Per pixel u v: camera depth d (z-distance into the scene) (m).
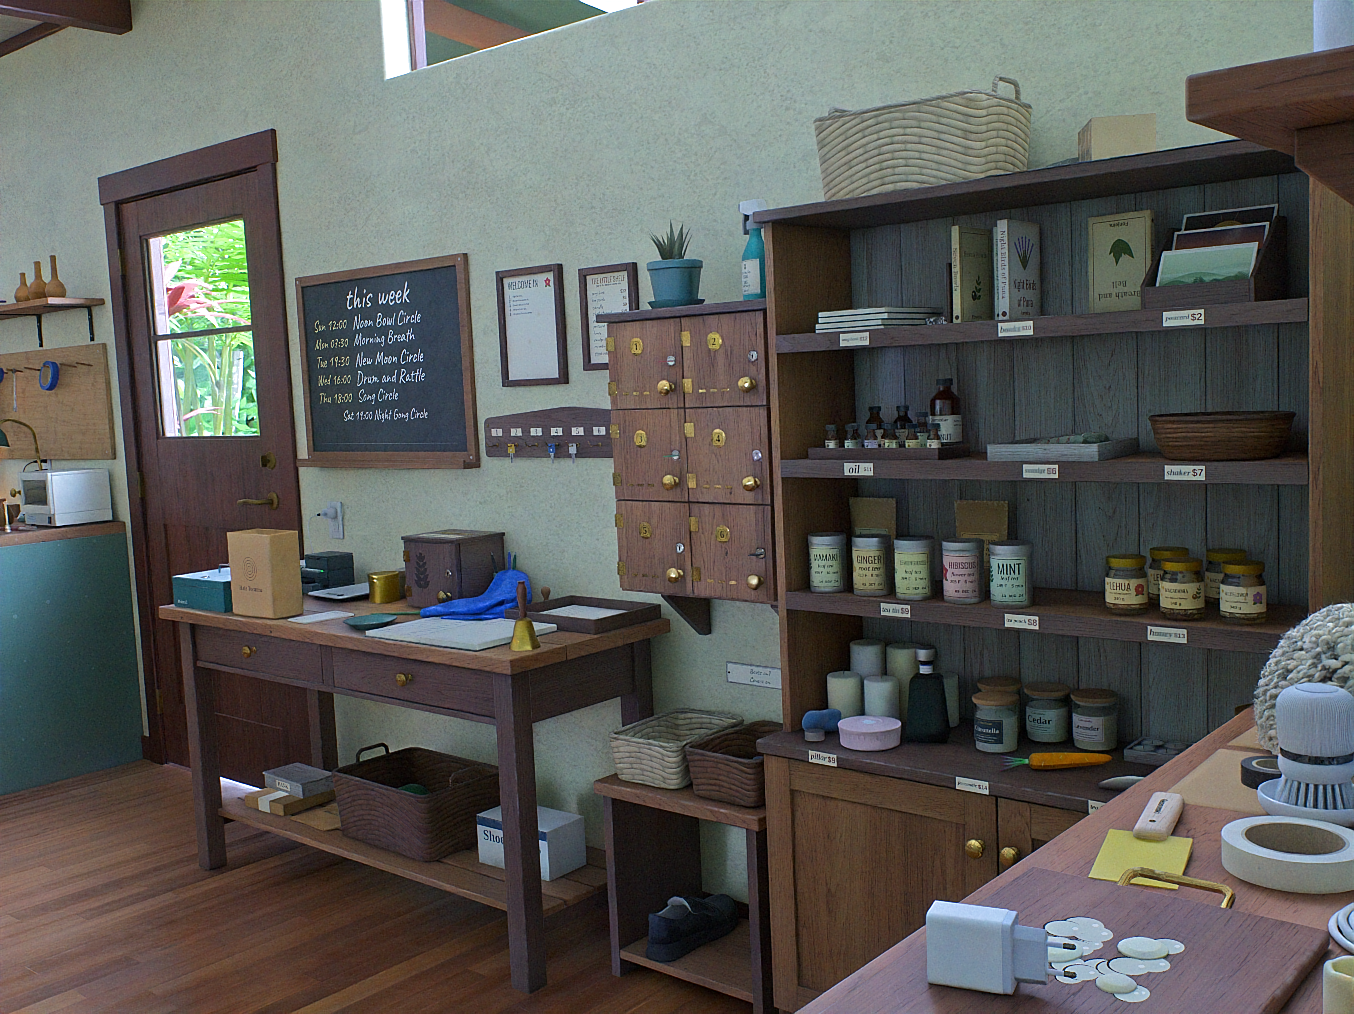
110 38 4.613
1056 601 2.379
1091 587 2.474
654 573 2.893
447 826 3.291
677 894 3.109
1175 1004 0.849
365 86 3.731
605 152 3.169
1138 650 2.428
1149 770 2.282
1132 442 2.322
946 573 2.412
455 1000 2.893
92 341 4.925
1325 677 1.364
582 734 3.430
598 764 3.403
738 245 2.941
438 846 3.276
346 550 4.020
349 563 3.896
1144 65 2.325
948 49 2.564
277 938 3.268
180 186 4.408
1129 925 0.970
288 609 3.447
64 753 4.751
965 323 2.286
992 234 2.529
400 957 3.126
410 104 3.613
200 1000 2.949
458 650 2.898
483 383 3.538
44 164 5.027
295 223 4.016
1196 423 2.087
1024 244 2.405
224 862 3.797
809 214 2.450
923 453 2.411
